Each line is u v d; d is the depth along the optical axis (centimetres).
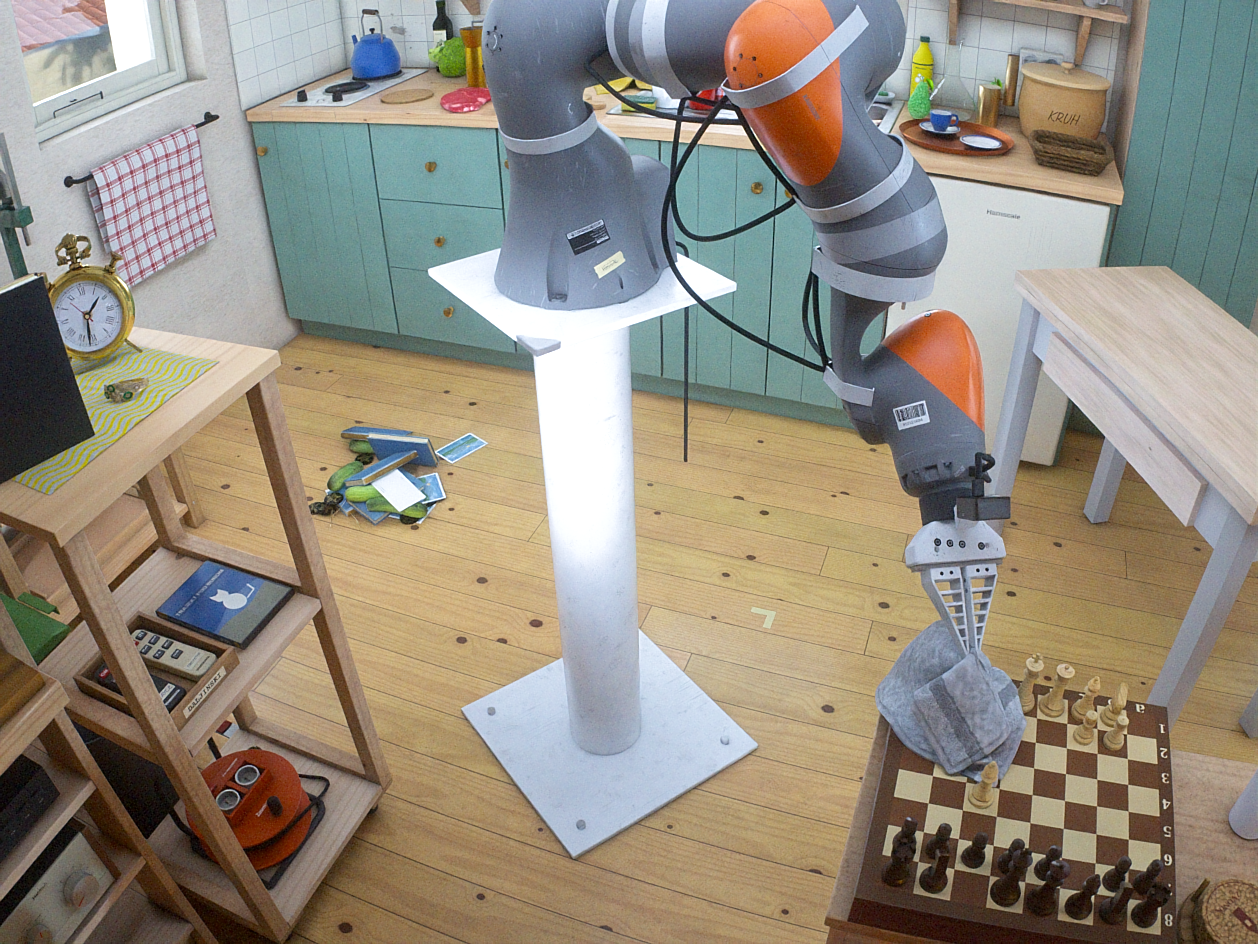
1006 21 253.4
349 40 331.8
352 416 301.4
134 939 133.7
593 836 175.4
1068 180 219.0
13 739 96.6
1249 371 171.4
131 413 111.0
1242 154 218.9
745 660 214.1
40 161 221.9
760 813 180.4
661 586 234.8
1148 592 227.3
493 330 309.8
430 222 294.5
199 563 151.7
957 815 94.1
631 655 178.6
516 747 193.2
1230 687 198.9
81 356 118.9
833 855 171.7
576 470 150.0
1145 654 209.8
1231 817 94.4
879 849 91.4
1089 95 231.9
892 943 89.9
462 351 328.0
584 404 142.9
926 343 100.8
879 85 95.1
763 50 82.9
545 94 113.6
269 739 180.8
